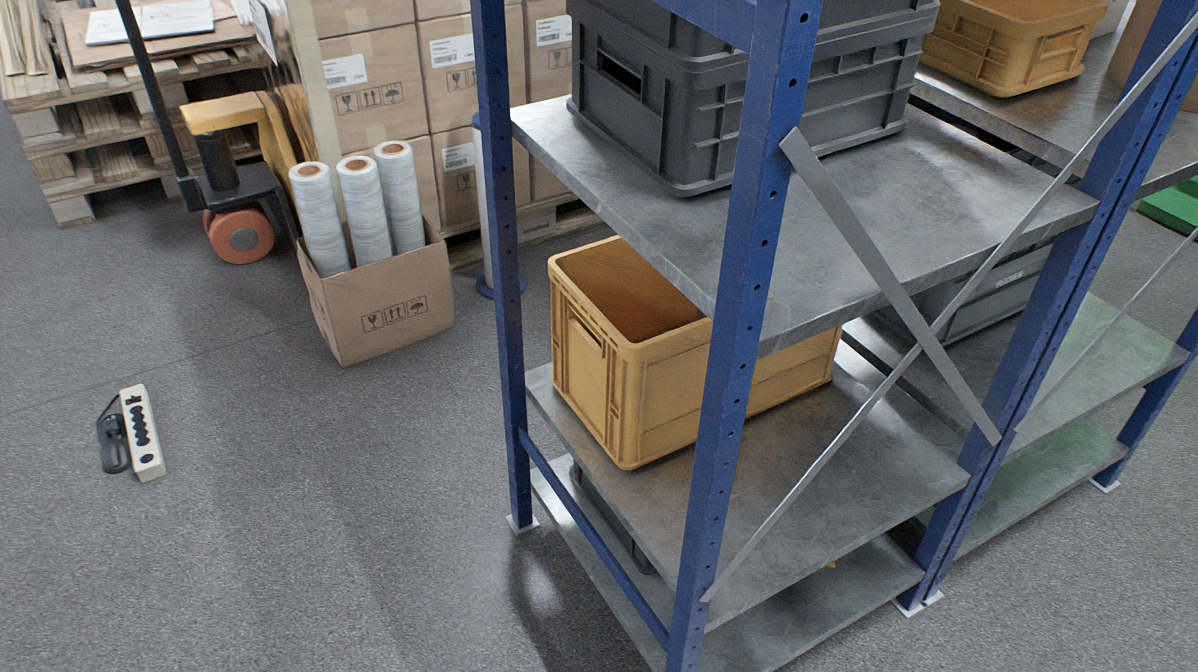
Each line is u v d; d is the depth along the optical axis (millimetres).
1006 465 1787
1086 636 1640
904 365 1025
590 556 1599
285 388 2135
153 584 1699
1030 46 1227
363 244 2085
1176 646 1627
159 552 1757
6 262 2531
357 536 1794
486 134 1211
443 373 2185
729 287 790
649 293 1546
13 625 1626
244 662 1575
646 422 1334
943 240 983
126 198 2817
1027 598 1702
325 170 1971
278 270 2519
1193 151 1159
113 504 1850
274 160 2506
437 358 2229
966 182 1086
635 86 1252
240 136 2859
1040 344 1220
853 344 1675
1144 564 1768
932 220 1015
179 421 2042
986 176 1099
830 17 989
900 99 1143
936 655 1605
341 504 1858
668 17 935
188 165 2751
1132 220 2799
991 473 1441
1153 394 1742
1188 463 1985
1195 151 1159
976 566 1759
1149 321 2391
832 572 1579
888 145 1161
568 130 1182
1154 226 2773
